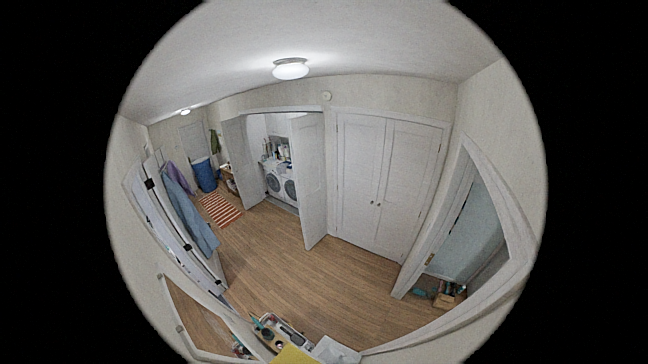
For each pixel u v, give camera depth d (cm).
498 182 25.4
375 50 53.3
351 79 146.3
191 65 37.4
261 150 349.1
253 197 352.8
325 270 225.8
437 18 17.2
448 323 23.1
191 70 42.8
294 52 56.9
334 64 91.2
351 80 146.8
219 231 289.1
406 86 120.9
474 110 53.2
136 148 77.6
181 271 61.1
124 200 30.9
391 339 130.3
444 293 164.0
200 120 381.2
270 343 80.1
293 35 36.7
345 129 181.0
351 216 239.5
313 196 221.3
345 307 175.1
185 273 63.3
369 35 36.9
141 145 106.9
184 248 129.0
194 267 141.2
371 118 156.5
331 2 18.9
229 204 366.7
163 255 48.8
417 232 182.0
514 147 20.5
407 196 173.8
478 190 118.8
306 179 200.7
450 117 110.6
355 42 45.2
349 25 30.5
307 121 169.2
